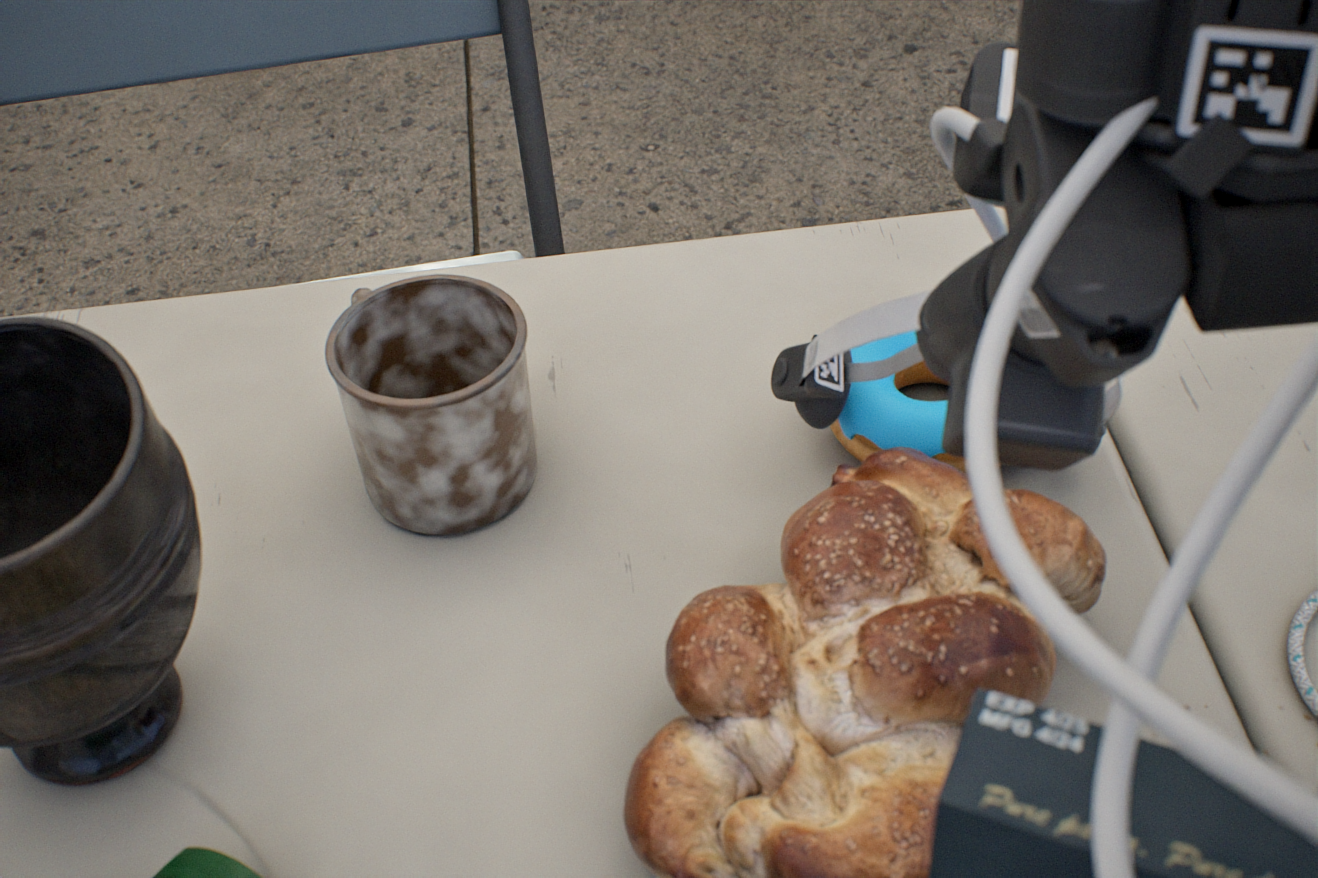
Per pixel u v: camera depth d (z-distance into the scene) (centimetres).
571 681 64.8
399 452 67.3
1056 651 64.5
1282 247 41.0
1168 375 75.7
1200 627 65.9
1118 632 65.0
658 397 76.6
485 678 65.2
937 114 54.0
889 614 57.2
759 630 57.7
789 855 52.9
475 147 227.1
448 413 65.8
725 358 78.4
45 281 210.4
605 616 67.2
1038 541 60.7
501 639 66.6
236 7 113.5
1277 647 64.0
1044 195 43.4
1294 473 70.7
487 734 63.2
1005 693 56.7
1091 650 32.5
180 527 55.6
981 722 39.2
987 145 47.4
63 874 59.8
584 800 60.8
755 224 210.4
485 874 58.8
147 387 79.3
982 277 49.9
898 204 211.8
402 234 213.3
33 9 111.5
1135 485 71.8
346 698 64.9
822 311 80.5
